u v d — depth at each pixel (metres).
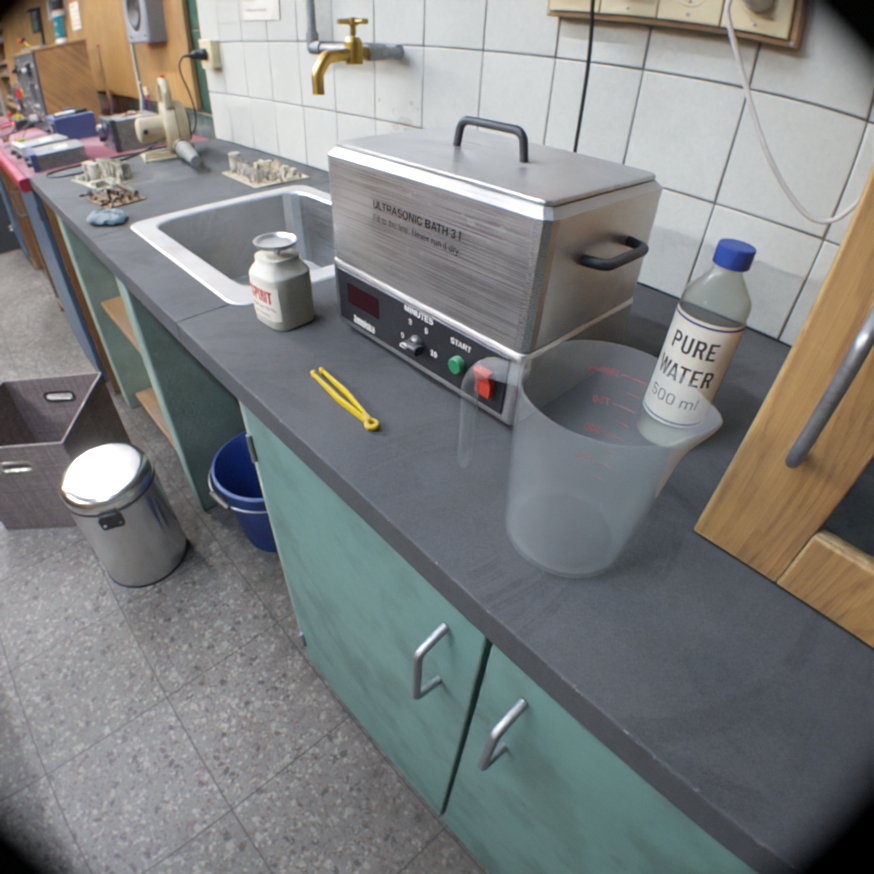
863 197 0.239
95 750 0.993
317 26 1.083
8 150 1.783
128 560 1.238
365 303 0.597
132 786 0.947
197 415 1.337
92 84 1.961
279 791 0.965
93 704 1.069
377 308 0.583
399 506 0.437
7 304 2.559
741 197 0.640
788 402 0.318
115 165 1.229
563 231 0.390
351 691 0.953
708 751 0.289
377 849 0.894
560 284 0.427
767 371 0.622
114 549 1.202
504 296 0.436
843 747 0.282
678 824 0.332
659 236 0.751
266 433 0.642
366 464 0.475
